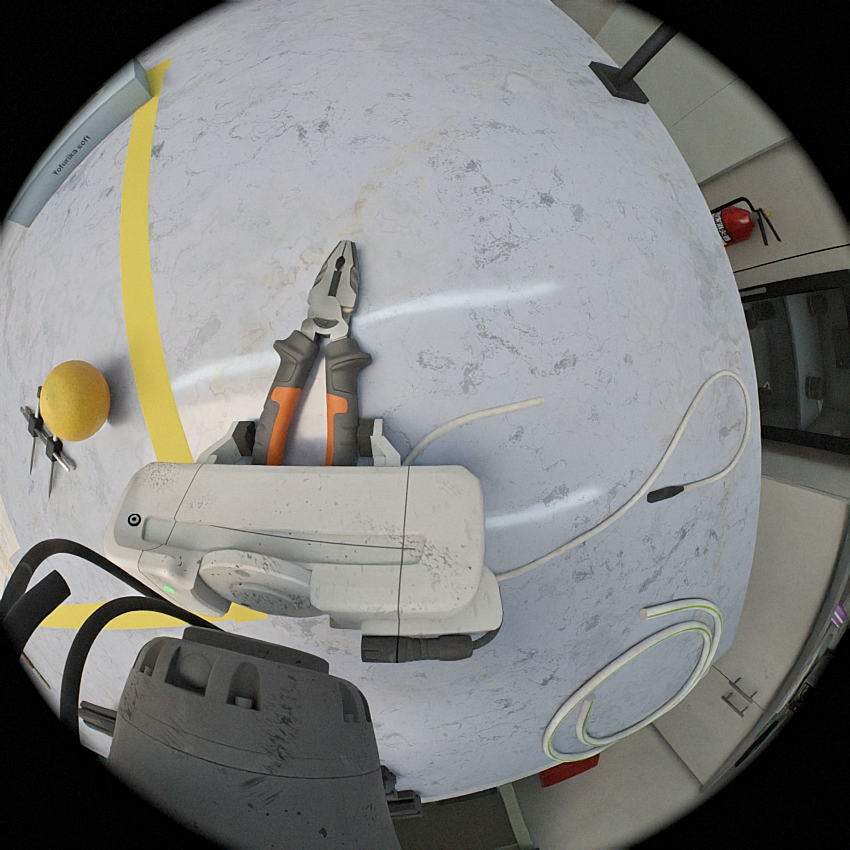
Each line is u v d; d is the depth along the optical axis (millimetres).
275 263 205
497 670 259
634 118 216
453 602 117
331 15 167
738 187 617
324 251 208
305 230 205
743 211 593
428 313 220
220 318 205
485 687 260
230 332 207
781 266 596
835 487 325
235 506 143
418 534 141
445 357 225
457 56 193
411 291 218
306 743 61
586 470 245
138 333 197
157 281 194
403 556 133
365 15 172
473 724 267
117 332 194
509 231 219
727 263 244
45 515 195
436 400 227
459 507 149
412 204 210
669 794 517
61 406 133
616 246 229
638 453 249
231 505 143
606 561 257
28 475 187
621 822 498
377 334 218
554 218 221
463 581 123
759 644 479
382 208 209
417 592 119
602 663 275
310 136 194
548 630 259
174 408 207
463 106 203
